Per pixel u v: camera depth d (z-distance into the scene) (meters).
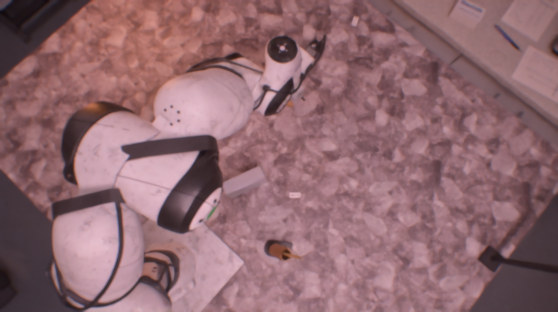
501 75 1.043
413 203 0.952
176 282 0.782
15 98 1.007
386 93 1.016
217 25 1.057
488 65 1.049
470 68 1.145
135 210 0.375
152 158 0.352
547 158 0.979
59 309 1.749
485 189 0.961
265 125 0.994
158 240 0.912
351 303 0.900
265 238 0.932
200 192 0.356
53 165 0.968
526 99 1.043
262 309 0.896
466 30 1.071
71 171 0.367
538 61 1.051
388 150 0.982
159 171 0.349
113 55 1.035
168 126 0.382
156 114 0.393
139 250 0.415
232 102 0.429
